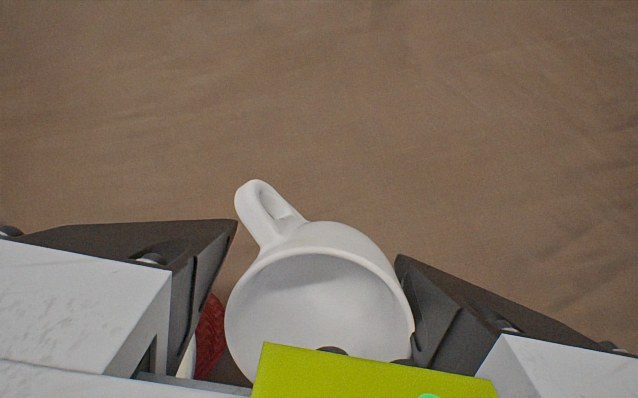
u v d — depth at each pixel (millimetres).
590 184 261
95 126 272
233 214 251
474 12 312
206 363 166
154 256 65
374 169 263
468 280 238
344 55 296
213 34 301
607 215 254
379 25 306
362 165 264
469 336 75
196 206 253
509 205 255
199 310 90
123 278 53
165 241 78
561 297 235
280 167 263
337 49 297
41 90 282
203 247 80
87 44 296
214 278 101
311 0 314
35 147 266
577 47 301
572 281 239
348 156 266
